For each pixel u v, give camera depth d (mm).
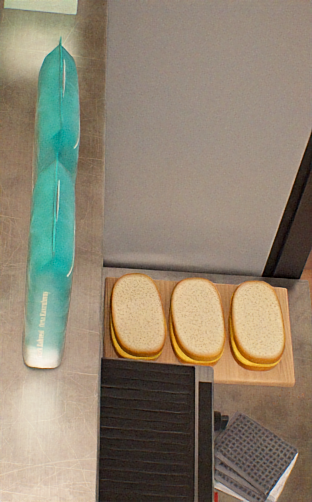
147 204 1886
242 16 1569
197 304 1929
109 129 1744
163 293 1974
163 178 1835
